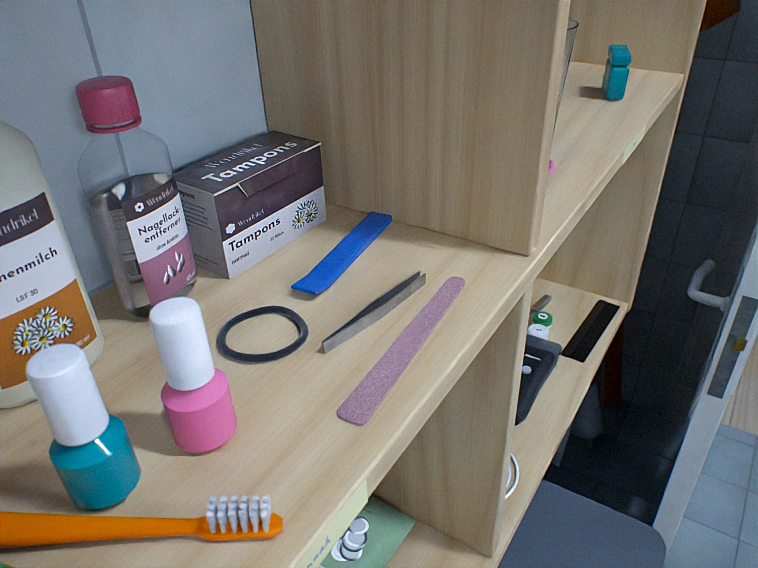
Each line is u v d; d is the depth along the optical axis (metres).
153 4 0.376
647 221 0.882
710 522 1.809
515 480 0.685
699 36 1.557
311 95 0.449
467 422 0.531
